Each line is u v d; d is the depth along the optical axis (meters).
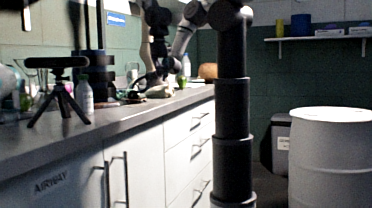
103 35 1.786
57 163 0.753
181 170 1.488
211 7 1.026
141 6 0.995
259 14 3.302
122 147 1.014
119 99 1.375
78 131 0.787
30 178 0.680
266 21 3.288
